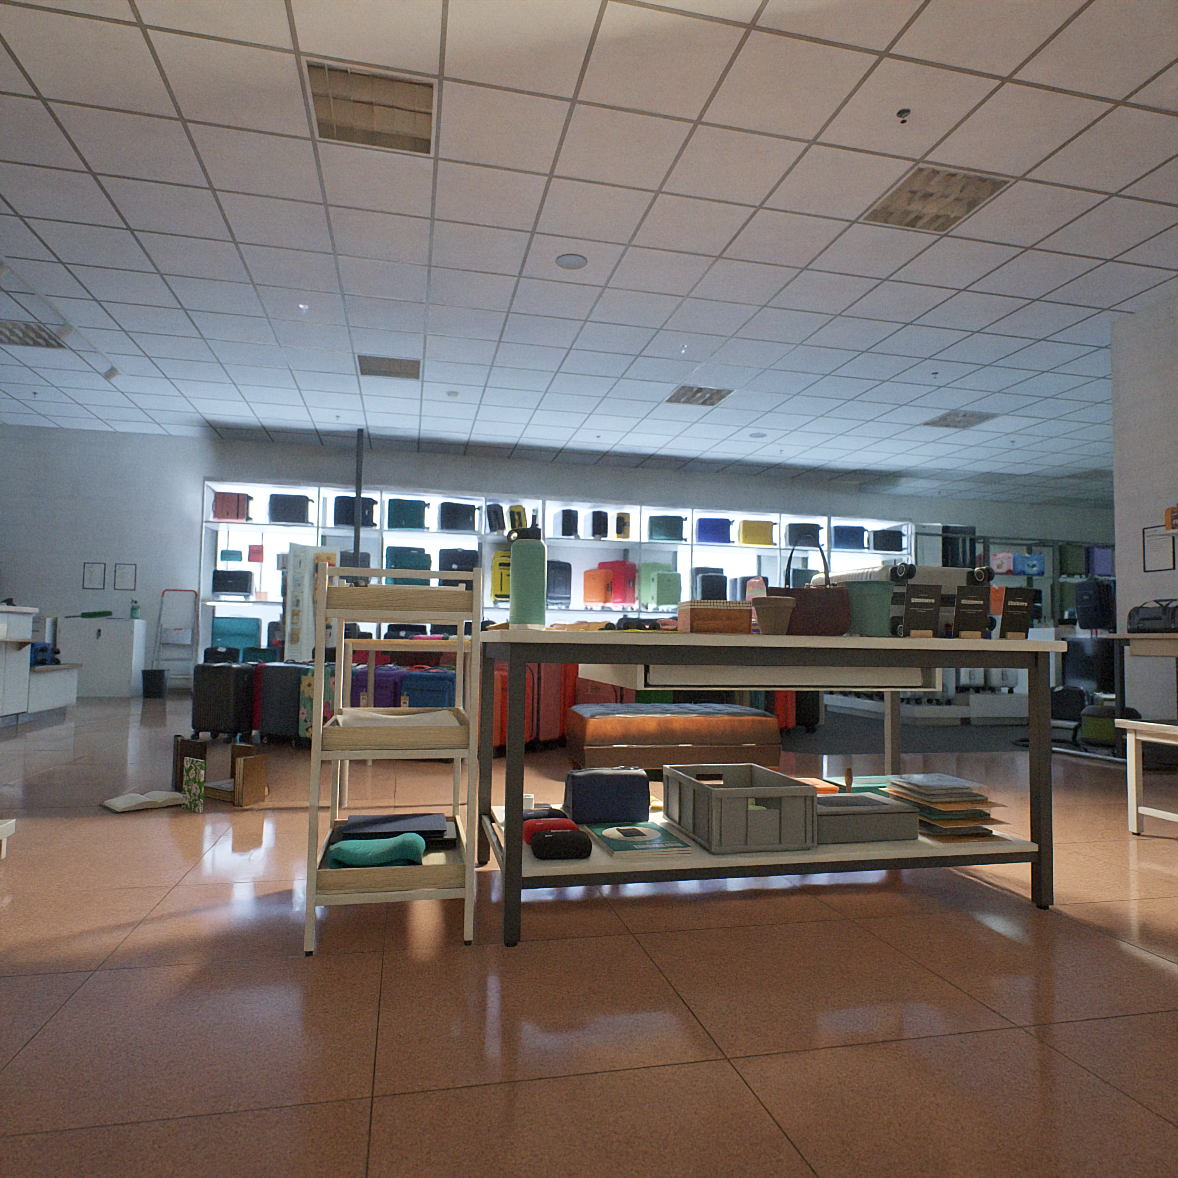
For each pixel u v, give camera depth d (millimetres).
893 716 2902
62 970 1693
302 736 5120
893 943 1929
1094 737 5393
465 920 1870
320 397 8142
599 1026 1487
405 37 3251
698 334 6315
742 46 3266
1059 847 2898
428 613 1889
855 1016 1545
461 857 2118
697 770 2437
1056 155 3952
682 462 10776
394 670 4936
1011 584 13236
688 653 2008
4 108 3735
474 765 1893
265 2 3084
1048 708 2230
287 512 9399
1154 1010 1593
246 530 9758
